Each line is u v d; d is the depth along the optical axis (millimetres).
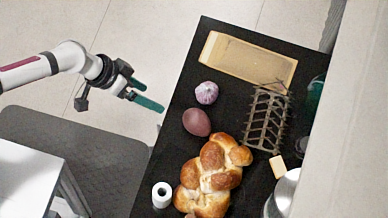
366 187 744
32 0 2731
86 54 1305
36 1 2730
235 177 1533
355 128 767
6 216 1686
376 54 801
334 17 2292
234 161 1551
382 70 794
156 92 2623
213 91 1628
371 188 744
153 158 1603
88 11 2727
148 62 2664
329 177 1099
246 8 2768
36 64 1234
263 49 1713
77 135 2540
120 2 2748
